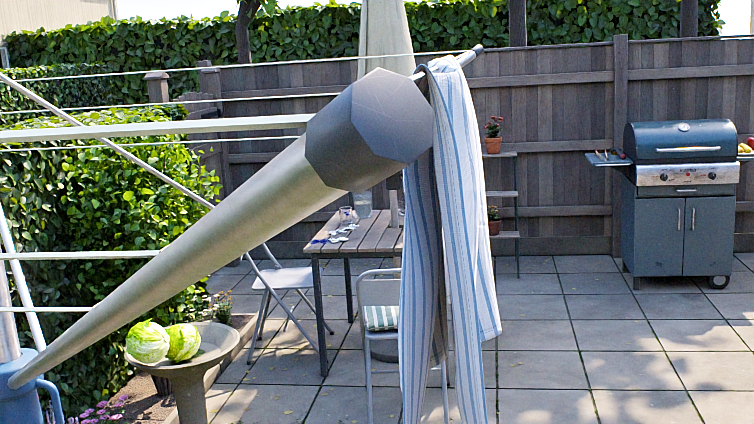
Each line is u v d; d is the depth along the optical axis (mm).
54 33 14371
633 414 3245
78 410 3386
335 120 173
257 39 13857
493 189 5664
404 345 527
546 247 5702
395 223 3964
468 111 571
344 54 13710
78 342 528
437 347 732
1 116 5581
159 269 316
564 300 4736
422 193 568
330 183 185
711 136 4512
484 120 5553
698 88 5245
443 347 742
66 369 3322
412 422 566
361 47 3700
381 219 4171
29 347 3024
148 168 1208
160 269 315
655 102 5314
